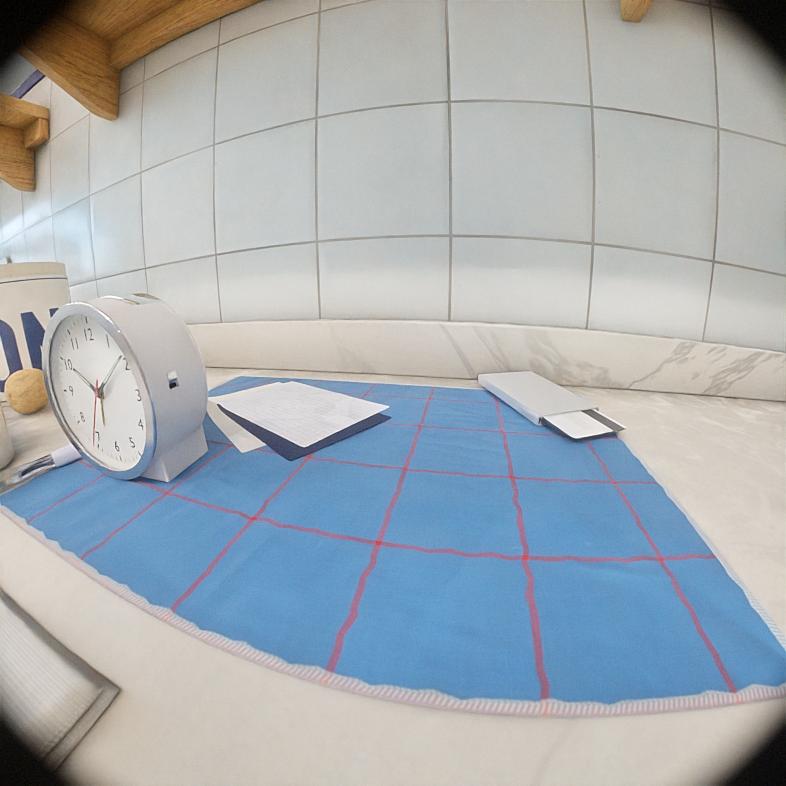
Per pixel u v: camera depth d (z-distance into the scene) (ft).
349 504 0.487
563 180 0.908
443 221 1.040
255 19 0.875
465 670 0.239
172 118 1.077
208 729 0.177
